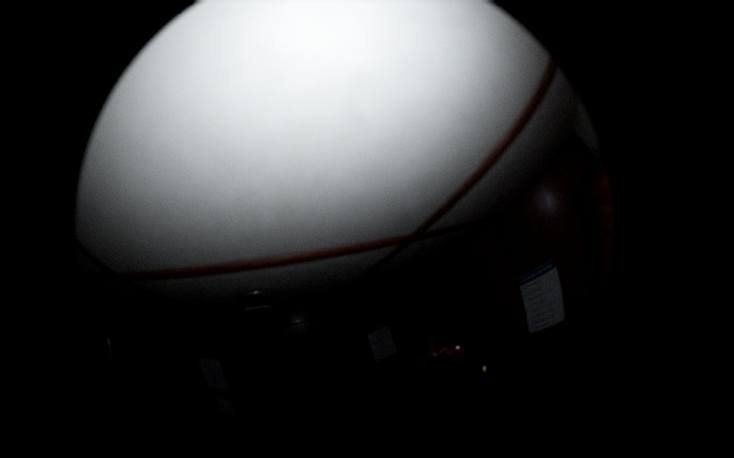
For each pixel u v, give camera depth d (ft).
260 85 0.203
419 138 0.423
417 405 2.797
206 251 0.598
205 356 2.333
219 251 0.635
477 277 7.156
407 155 0.479
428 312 6.852
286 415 2.159
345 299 4.153
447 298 4.503
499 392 2.210
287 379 2.749
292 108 0.270
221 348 2.628
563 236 0.770
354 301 4.182
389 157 0.471
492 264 1.920
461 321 3.872
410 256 1.966
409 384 3.192
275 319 3.445
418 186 0.655
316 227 0.715
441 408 3.013
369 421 2.408
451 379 3.733
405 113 0.340
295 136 0.332
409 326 4.084
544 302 0.962
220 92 0.177
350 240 0.949
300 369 2.971
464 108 0.329
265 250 0.760
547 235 1.029
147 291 0.716
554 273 0.881
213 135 0.245
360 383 3.071
